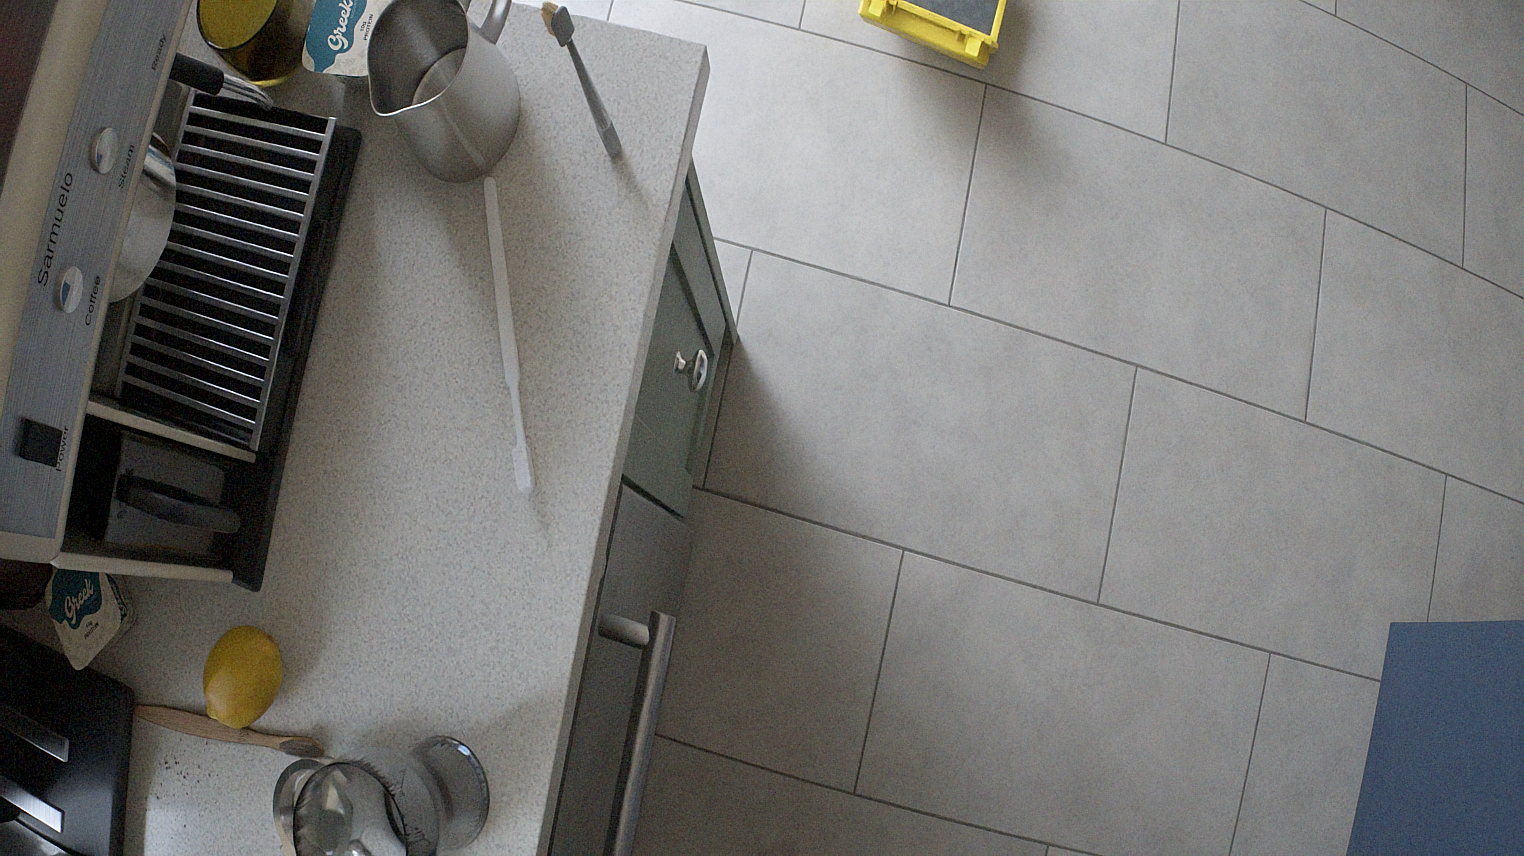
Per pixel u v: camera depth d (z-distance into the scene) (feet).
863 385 5.475
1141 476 5.376
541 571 2.448
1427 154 5.488
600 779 3.629
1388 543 5.281
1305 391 5.384
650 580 3.937
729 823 5.284
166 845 2.411
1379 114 5.522
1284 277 5.449
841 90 5.633
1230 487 5.351
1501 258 5.409
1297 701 5.222
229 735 2.414
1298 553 5.301
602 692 3.358
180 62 1.996
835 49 5.658
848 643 5.352
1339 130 5.520
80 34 1.475
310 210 2.369
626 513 3.200
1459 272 5.412
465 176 2.515
